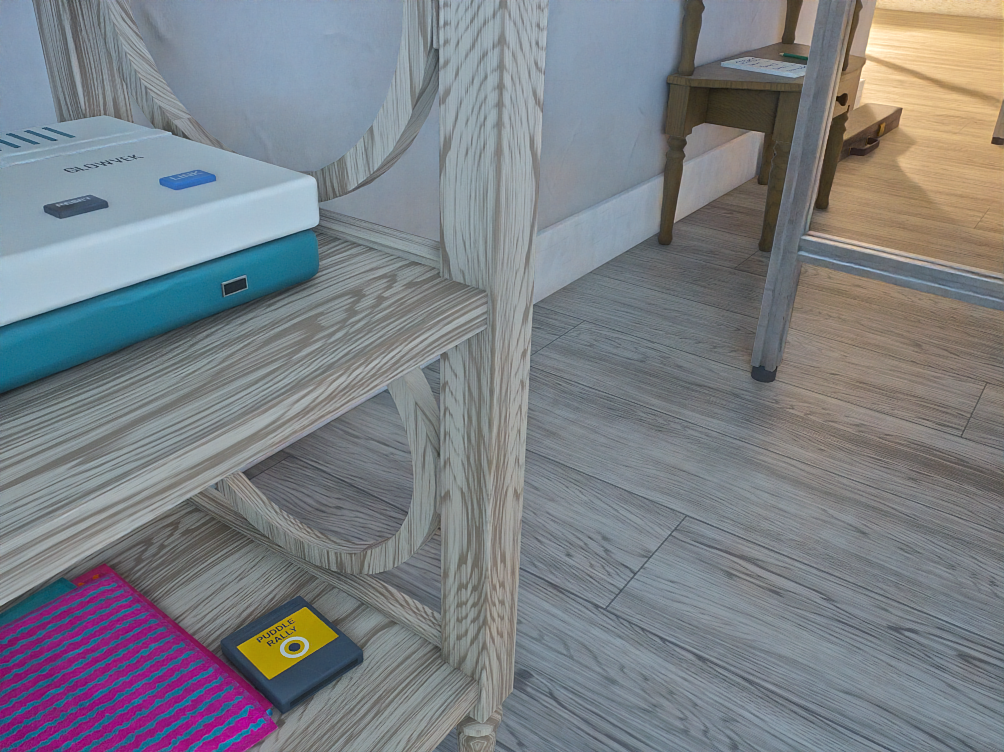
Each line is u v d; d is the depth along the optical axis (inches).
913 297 59.93
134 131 19.61
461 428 20.15
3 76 27.03
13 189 15.72
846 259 43.81
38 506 11.52
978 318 57.19
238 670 23.64
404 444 42.38
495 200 17.11
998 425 45.49
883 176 86.12
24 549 11.12
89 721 21.64
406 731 22.08
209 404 13.88
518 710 28.83
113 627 24.37
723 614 32.95
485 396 19.31
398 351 16.24
